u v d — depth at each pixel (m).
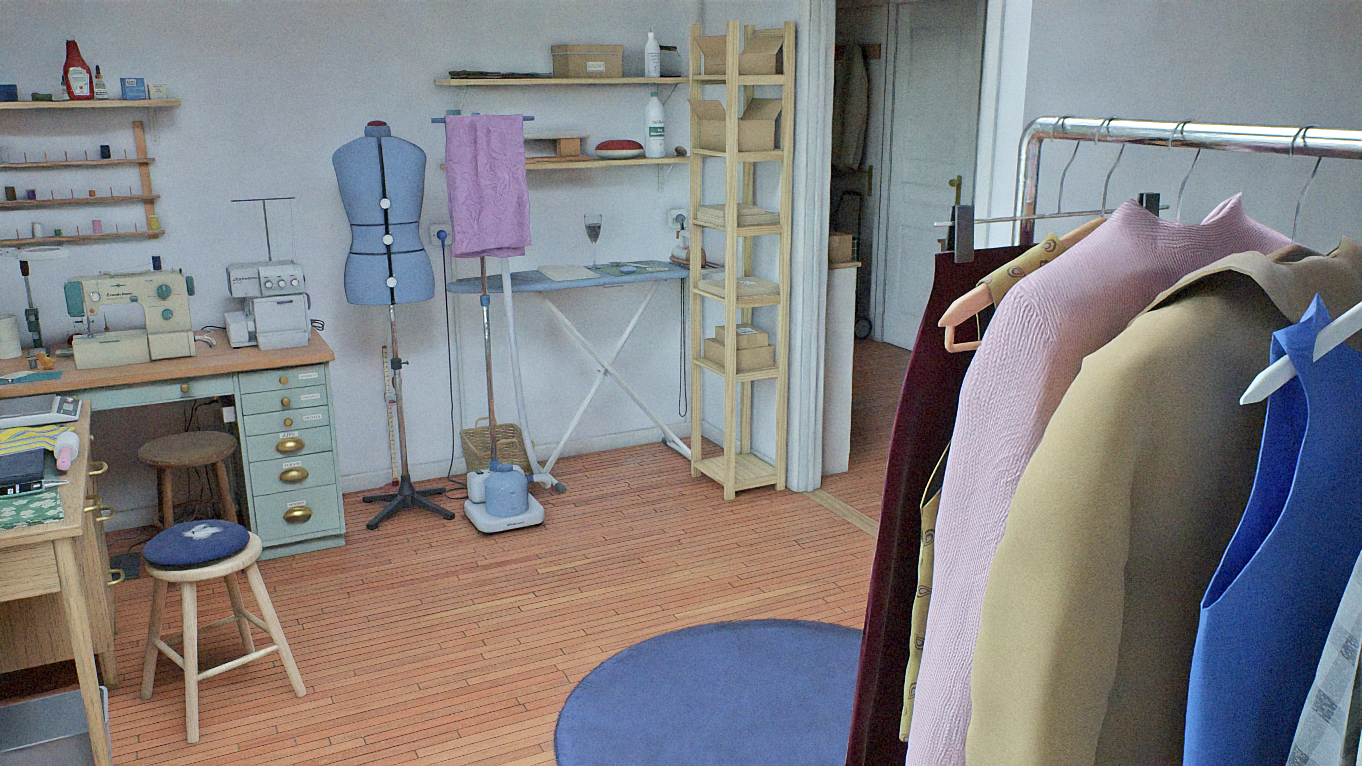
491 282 4.373
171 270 3.768
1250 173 3.646
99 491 4.167
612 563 3.904
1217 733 0.855
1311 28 3.605
